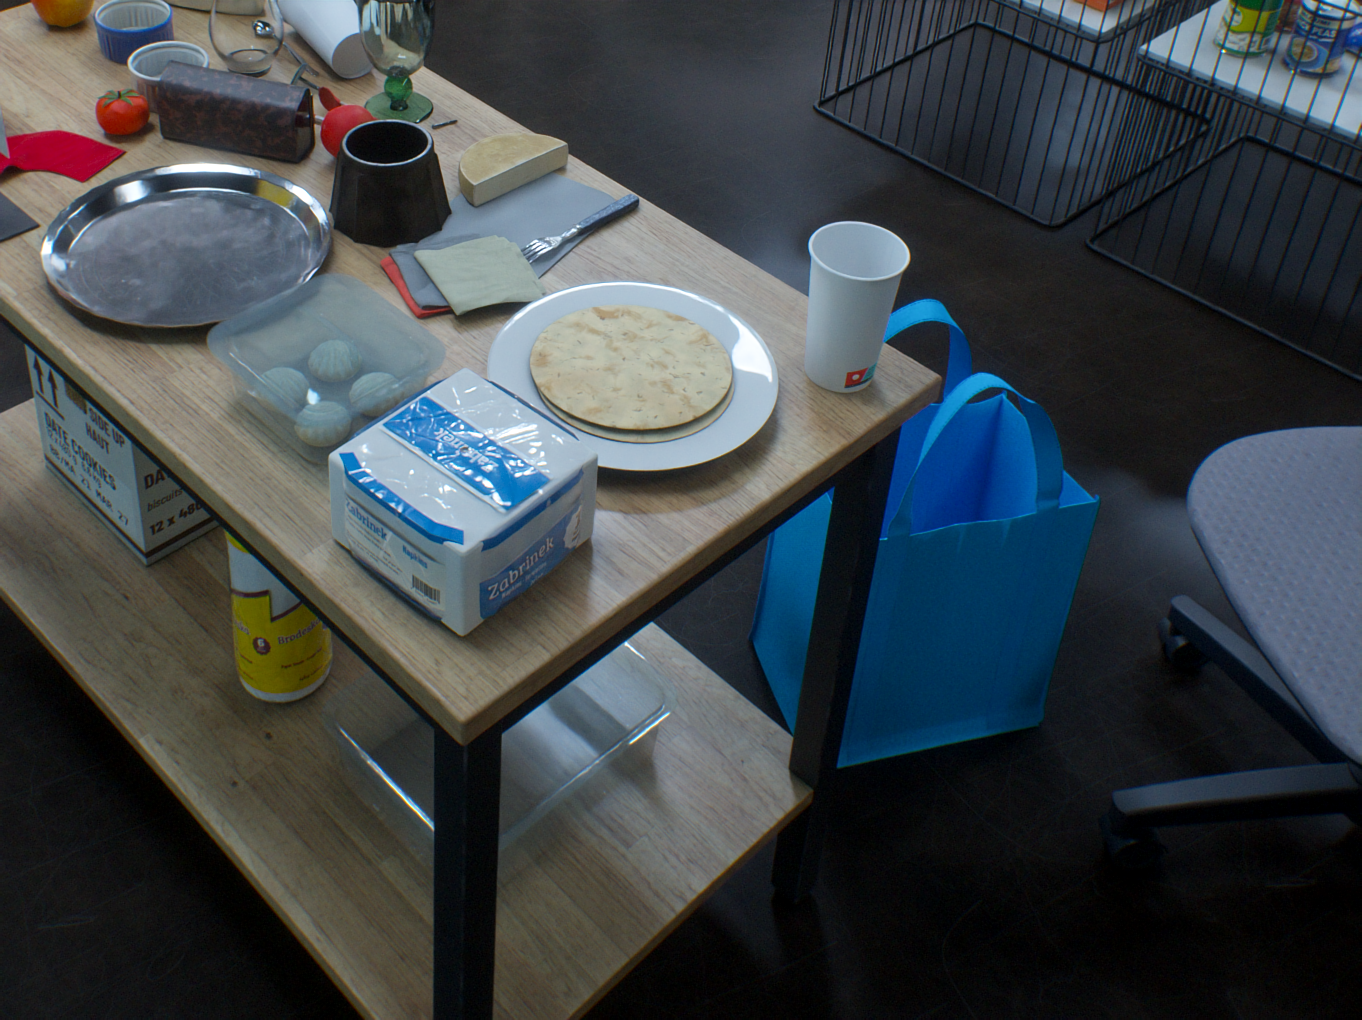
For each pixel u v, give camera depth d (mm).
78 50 2040
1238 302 3063
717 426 1498
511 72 3643
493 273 1680
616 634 1430
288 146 1842
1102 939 2033
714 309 1631
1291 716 2169
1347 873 2128
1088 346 2940
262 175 1801
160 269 1686
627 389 1520
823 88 3638
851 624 1770
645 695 2005
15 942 1977
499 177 1801
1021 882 2085
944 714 2218
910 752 2227
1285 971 2020
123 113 1861
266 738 1937
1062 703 2306
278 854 1820
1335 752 2118
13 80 1976
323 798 1876
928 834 2130
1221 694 2335
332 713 1968
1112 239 3209
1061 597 2145
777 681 2285
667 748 1946
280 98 1831
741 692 2292
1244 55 2926
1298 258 3182
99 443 2097
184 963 1959
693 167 3360
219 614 2082
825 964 1986
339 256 1719
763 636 2325
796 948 2000
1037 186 3350
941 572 2055
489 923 1473
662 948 1991
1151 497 2640
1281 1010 1982
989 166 3405
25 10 2114
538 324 1605
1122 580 2494
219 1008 1919
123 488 2097
